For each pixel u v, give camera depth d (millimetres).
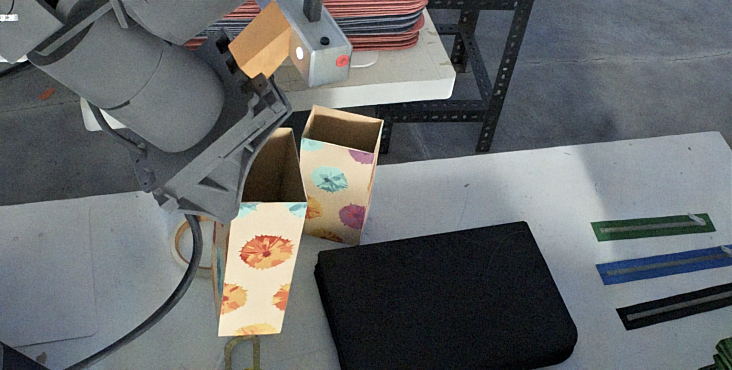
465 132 2221
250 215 573
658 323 943
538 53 2488
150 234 950
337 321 857
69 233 936
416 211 1017
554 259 990
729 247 1033
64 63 390
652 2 2759
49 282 889
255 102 464
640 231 1034
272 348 870
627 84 2440
